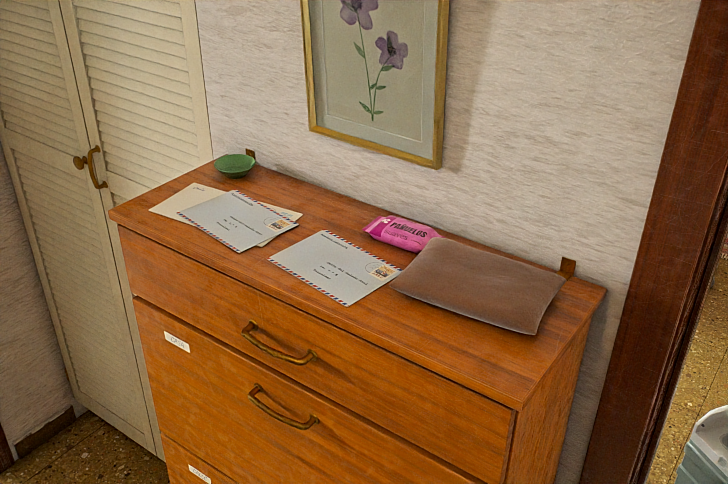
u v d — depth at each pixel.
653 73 0.811
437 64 0.948
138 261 1.155
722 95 0.766
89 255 1.863
